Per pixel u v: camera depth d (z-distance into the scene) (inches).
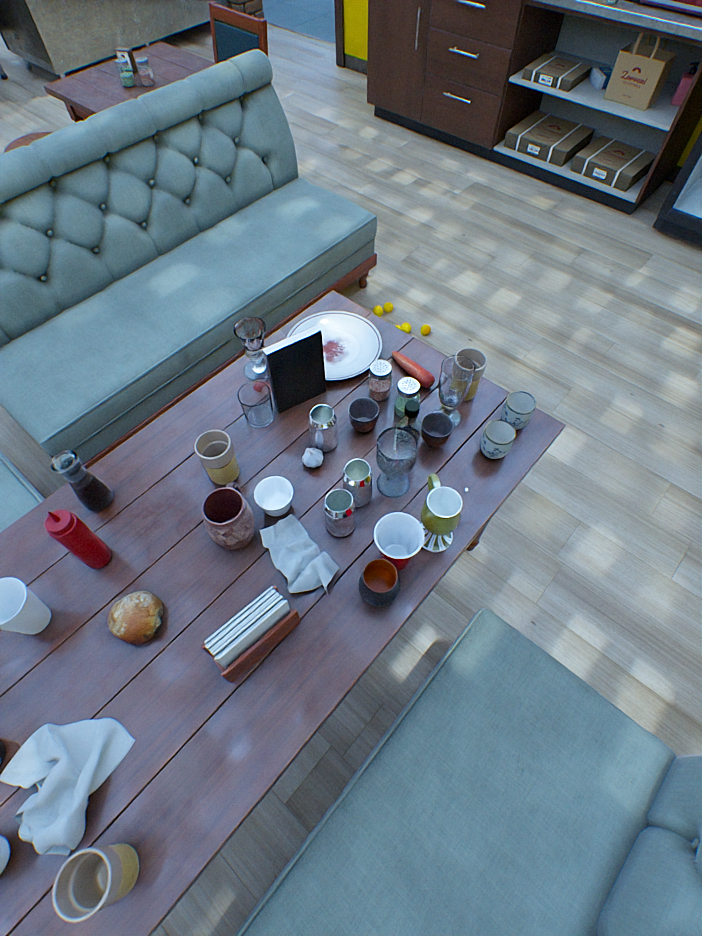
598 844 41.59
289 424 49.65
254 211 93.16
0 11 153.69
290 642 38.28
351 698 63.06
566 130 125.59
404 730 46.61
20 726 35.39
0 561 42.15
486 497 44.91
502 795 43.27
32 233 72.00
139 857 31.32
